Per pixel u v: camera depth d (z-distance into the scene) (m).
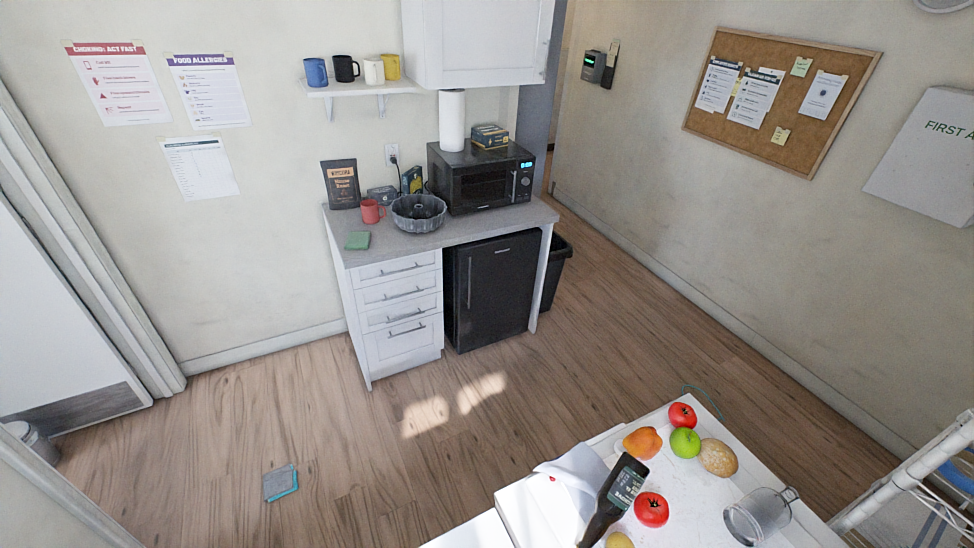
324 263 2.284
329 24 1.683
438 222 1.901
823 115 2.067
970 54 1.612
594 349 2.627
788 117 2.216
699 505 0.971
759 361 2.635
